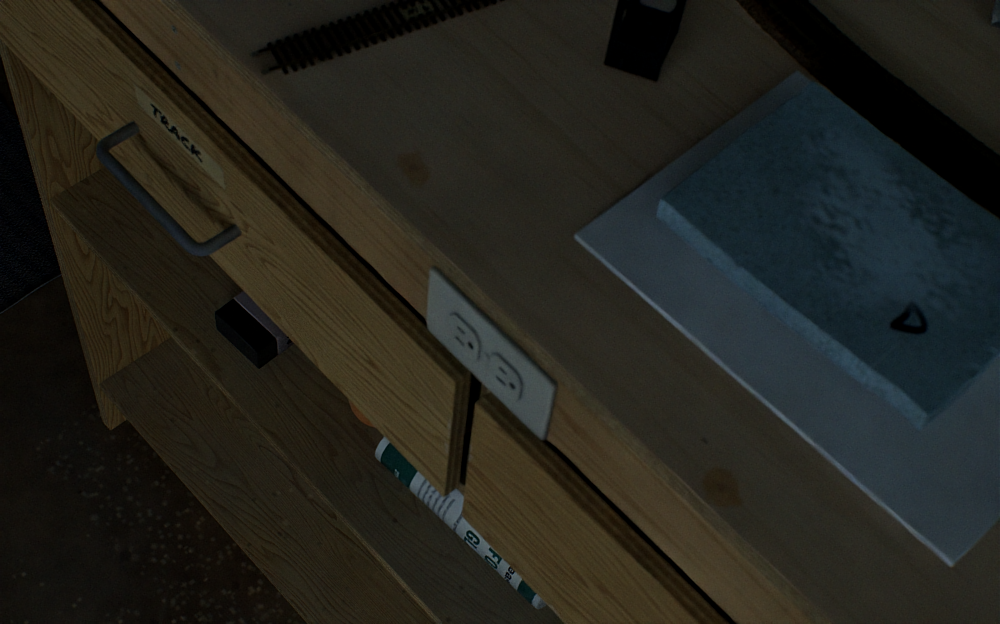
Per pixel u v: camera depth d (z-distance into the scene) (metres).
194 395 1.978
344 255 1.087
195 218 1.257
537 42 1.083
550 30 1.090
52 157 1.620
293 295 1.181
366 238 1.057
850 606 0.868
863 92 1.071
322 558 1.869
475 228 0.993
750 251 0.968
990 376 0.952
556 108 1.052
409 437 1.160
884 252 0.973
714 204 0.986
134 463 2.054
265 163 1.186
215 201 1.198
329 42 1.071
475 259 0.980
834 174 1.006
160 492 2.034
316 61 1.061
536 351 0.954
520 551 1.116
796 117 1.030
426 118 1.040
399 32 1.077
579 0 1.108
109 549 1.986
